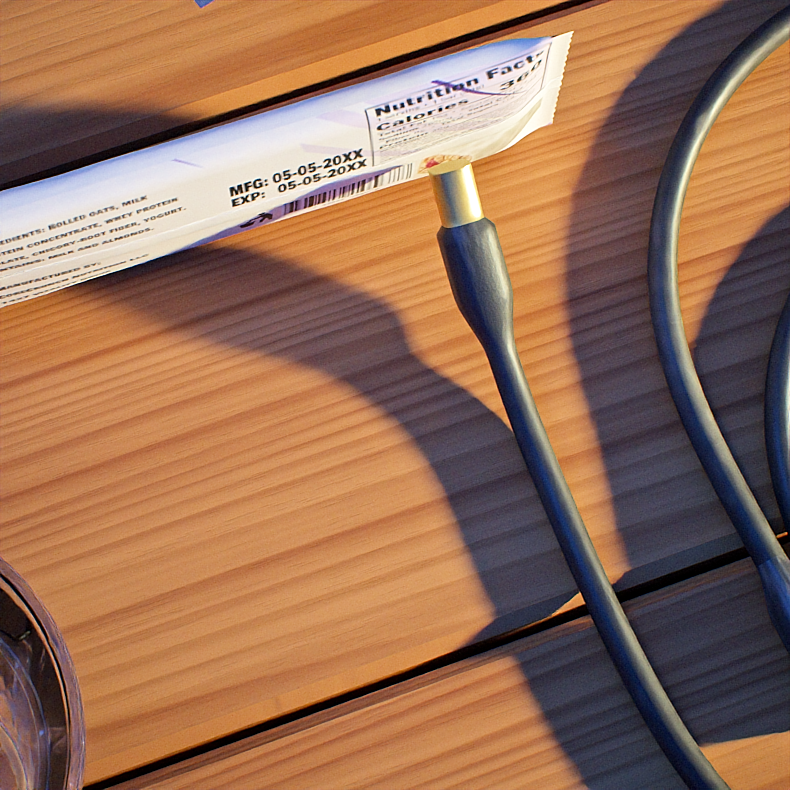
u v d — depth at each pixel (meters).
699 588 0.426
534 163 0.457
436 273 0.449
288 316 0.446
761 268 0.449
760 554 0.420
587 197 0.454
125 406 0.440
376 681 0.427
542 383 0.441
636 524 0.431
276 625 0.424
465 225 0.427
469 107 0.422
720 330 0.444
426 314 0.446
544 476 0.427
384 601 0.426
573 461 0.435
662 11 0.469
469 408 0.439
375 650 0.423
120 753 0.416
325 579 0.427
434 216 0.453
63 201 0.409
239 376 0.442
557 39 0.419
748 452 0.435
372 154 0.426
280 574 0.428
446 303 0.447
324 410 0.439
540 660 0.422
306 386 0.441
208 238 0.442
